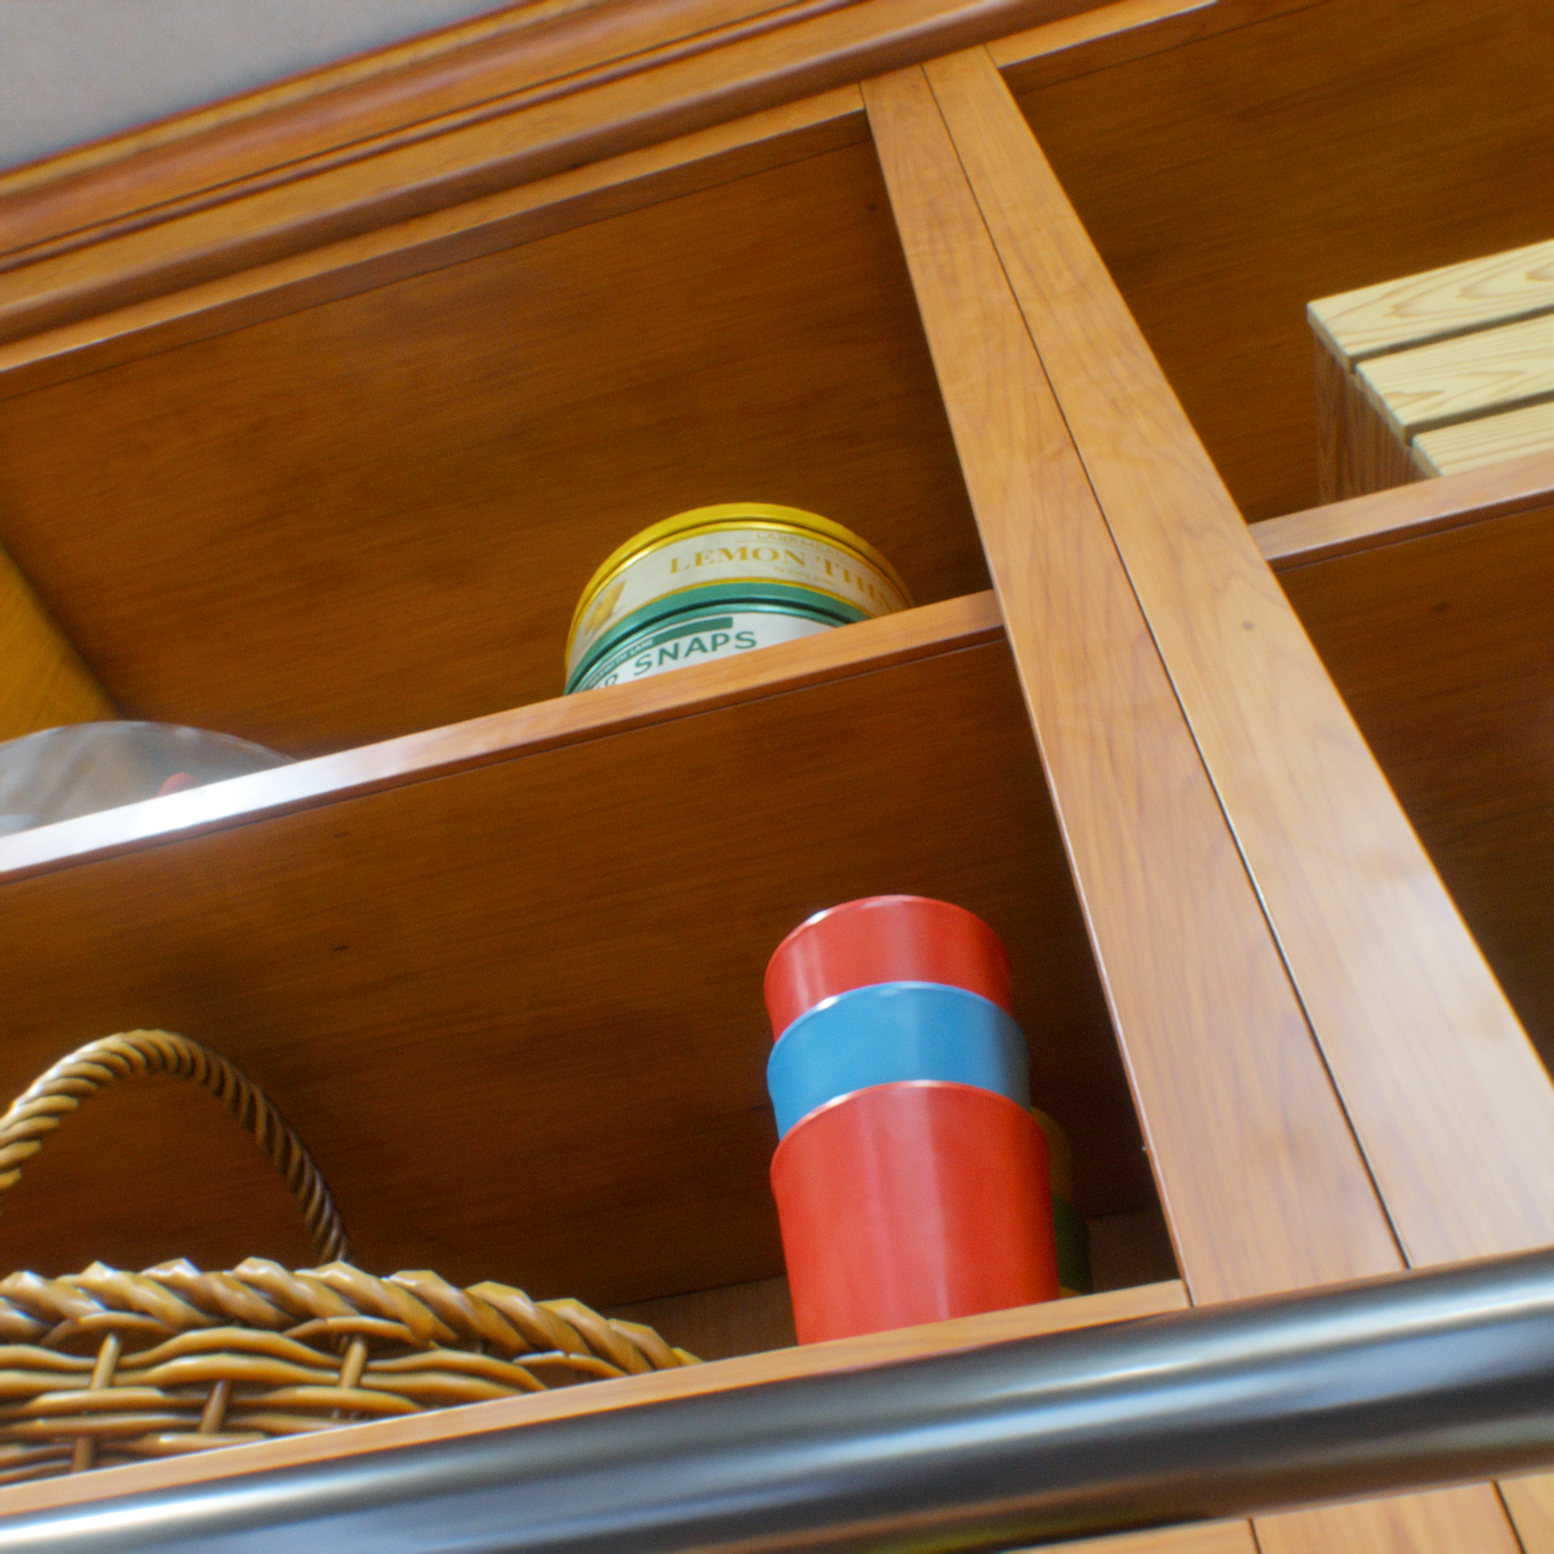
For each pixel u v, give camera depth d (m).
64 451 0.975
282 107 1.036
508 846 0.533
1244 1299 0.192
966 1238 0.358
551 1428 0.202
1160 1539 0.241
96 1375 0.375
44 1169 0.644
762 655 0.503
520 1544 0.191
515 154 0.914
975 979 0.430
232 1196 0.661
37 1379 0.374
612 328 0.933
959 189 0.715
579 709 0.509
